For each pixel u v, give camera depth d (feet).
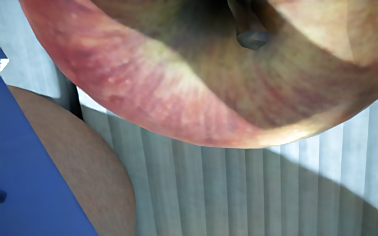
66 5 0.433
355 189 0.776
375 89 0.454
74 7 0.431
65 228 0.296
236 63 0.444
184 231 0.837
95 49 0.445
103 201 0.730
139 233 0.847
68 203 0.302
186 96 0.453
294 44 0.427
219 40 0.448
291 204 0.797
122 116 0.486
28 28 0.716
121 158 0.791
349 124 0.733
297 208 0.799
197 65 0.448
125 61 0.446
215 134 0.467
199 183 0.797
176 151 0.777
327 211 0.796
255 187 0.790
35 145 0.308
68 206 0.301
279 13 0.423
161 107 0.460
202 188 0.800
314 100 0.444
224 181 0.791
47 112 0.746
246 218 0.815
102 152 0.765
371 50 0.430
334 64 0.430
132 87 0.455
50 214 0.296
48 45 0.466
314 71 0.432
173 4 0.434
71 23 0.439
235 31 0.445
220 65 0.446
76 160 0.728
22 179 0.297
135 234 0.849
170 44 0.445
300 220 0.808
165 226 0.836
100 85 0.462
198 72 0.448
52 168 0.306
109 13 0.428
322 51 0.425
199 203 0.812
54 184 0.303
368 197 0.779
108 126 0.770
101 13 0.429
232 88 0.447
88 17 0.432
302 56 0.429
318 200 0.790
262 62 0.438
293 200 0.794
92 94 0.478
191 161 0.782
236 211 0.812
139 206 0.825
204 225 0.828
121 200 0.762
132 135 0.773
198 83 0.449
